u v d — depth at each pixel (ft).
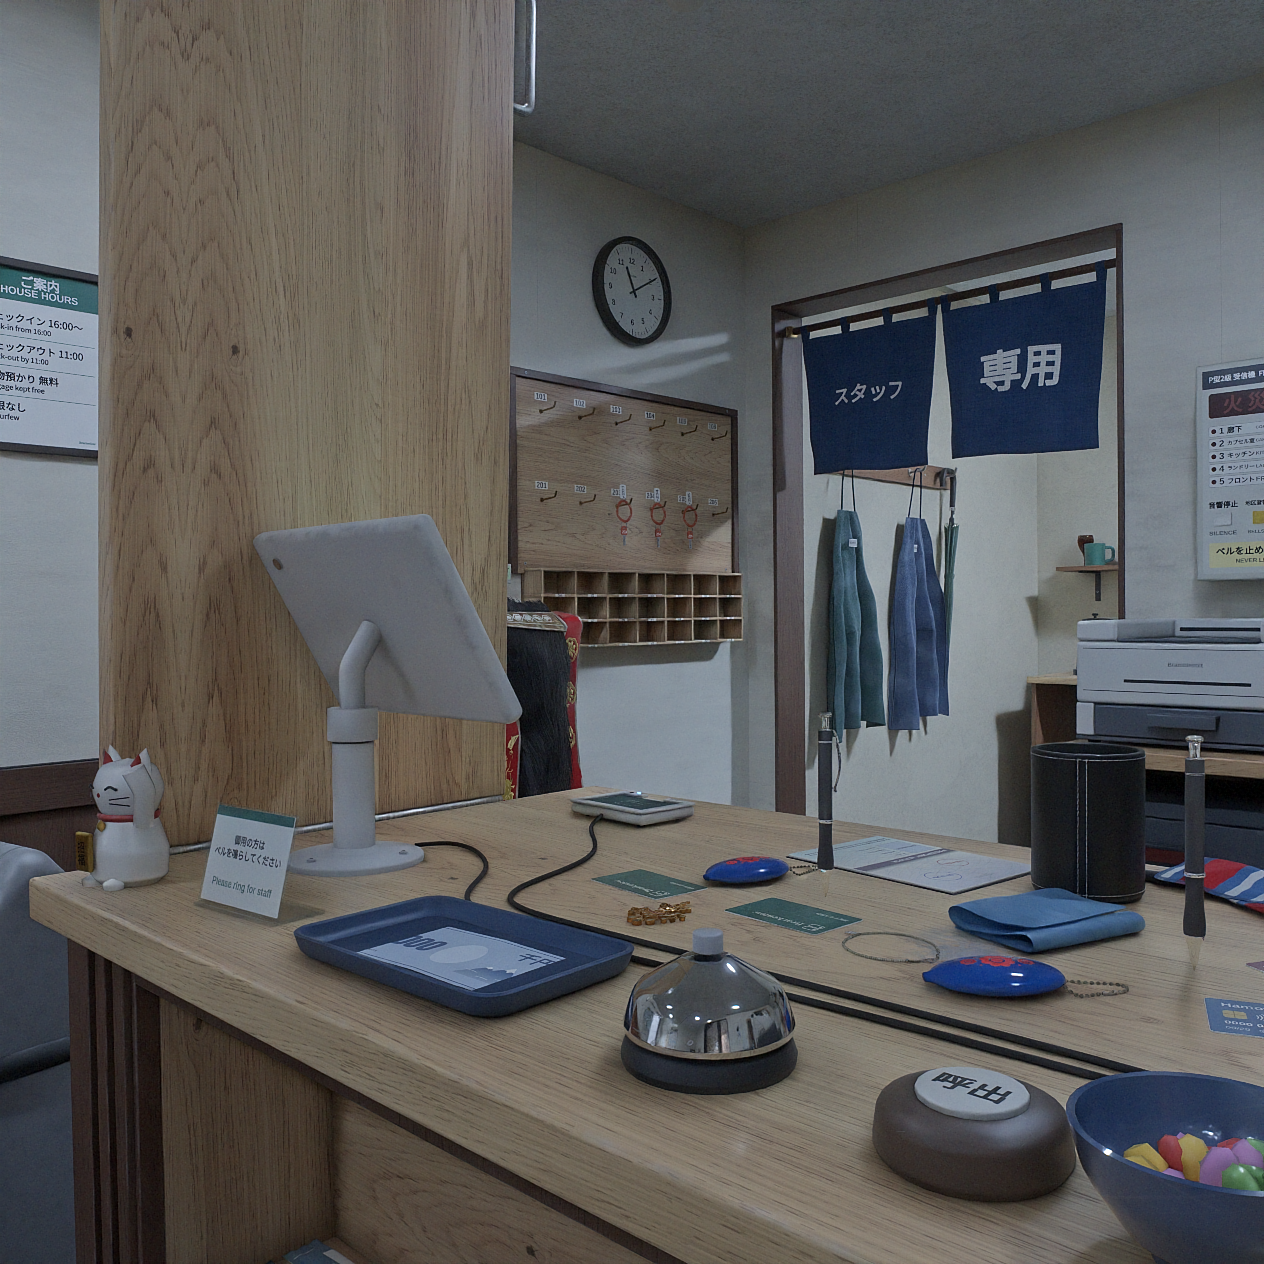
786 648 10.801
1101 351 8.771
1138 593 8.408
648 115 8.398
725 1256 1.361
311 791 3.689
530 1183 1.763
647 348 9.924
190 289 3.331
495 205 4.146
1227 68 7.696
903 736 13.096
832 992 2.066
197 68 3.318
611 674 9.612
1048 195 8.825
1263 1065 1.724
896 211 9.763
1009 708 15.086
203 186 3.347
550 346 9.094
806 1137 1.510
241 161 3.429
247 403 3.476
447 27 3.959
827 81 7.875
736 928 2.514
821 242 10.305
